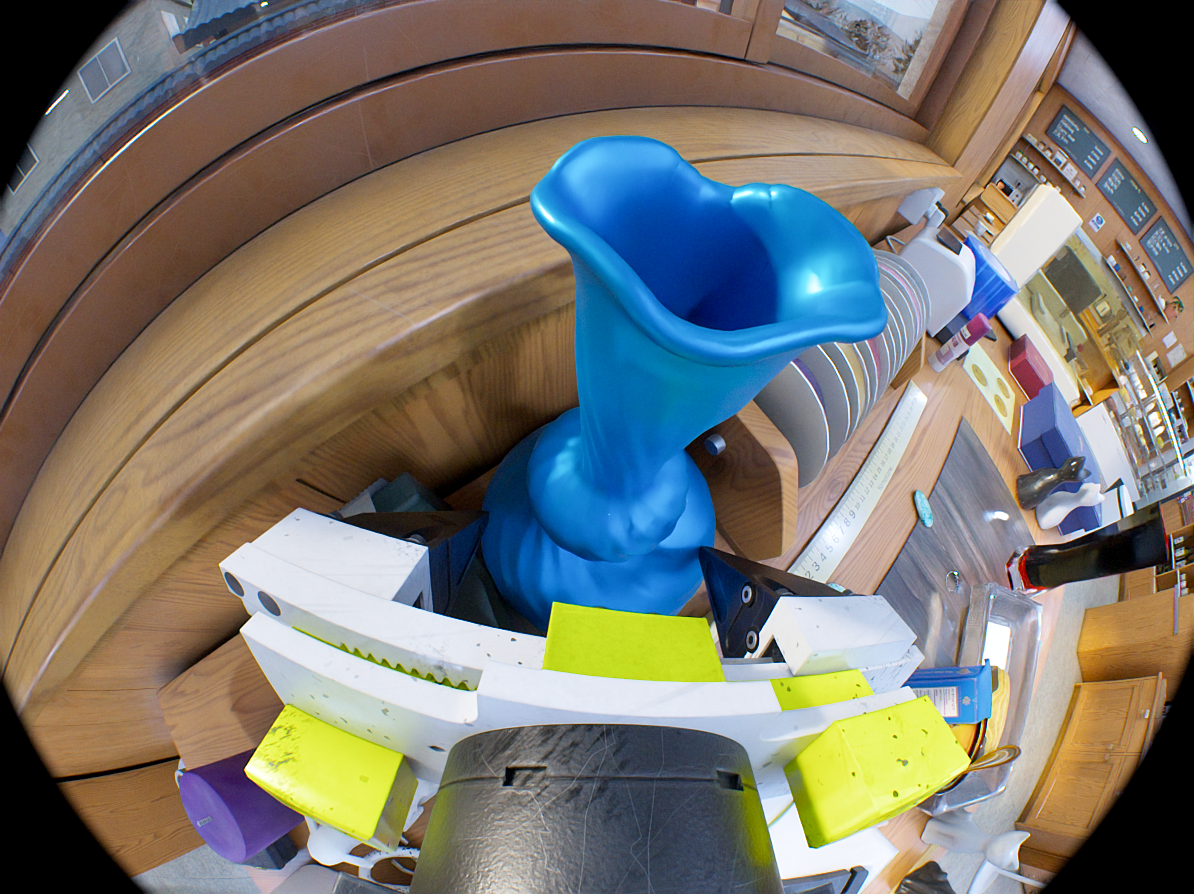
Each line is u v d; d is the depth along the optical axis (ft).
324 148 0.315
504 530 0.482
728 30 0.441
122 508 0.170
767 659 0.257
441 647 0.173
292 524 0.231
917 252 0.985
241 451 0.224
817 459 0.512
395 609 0.188
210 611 0.492
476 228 0.328
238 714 0.468
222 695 0.477
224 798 0.191
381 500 0.503
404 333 0.274
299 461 0.413
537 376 0.709
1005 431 0.989
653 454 0.194
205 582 0.429
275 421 0.236
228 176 0.241
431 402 0.561
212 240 0.285
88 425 0.195
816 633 0.226
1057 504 0.708
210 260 0.302
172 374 0.238
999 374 1.142
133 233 0.183
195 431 0.216
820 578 0.722
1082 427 4.250
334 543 0.230
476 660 0.171
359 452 0.528
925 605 0.685
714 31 0.437
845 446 0.839
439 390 0.551
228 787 0.216
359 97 0.287
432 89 0.338
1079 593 3.029
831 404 0.518
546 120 0.484
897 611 0.683
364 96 0.289
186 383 0.234
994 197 4.349
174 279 0.270
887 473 0.847
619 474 0.242
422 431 0.606
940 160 1.238
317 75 0.231
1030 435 0.894
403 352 0.282
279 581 0.172
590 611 0.185
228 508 0.246
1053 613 0.625
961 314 1.269
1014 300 1.193
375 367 0.273
